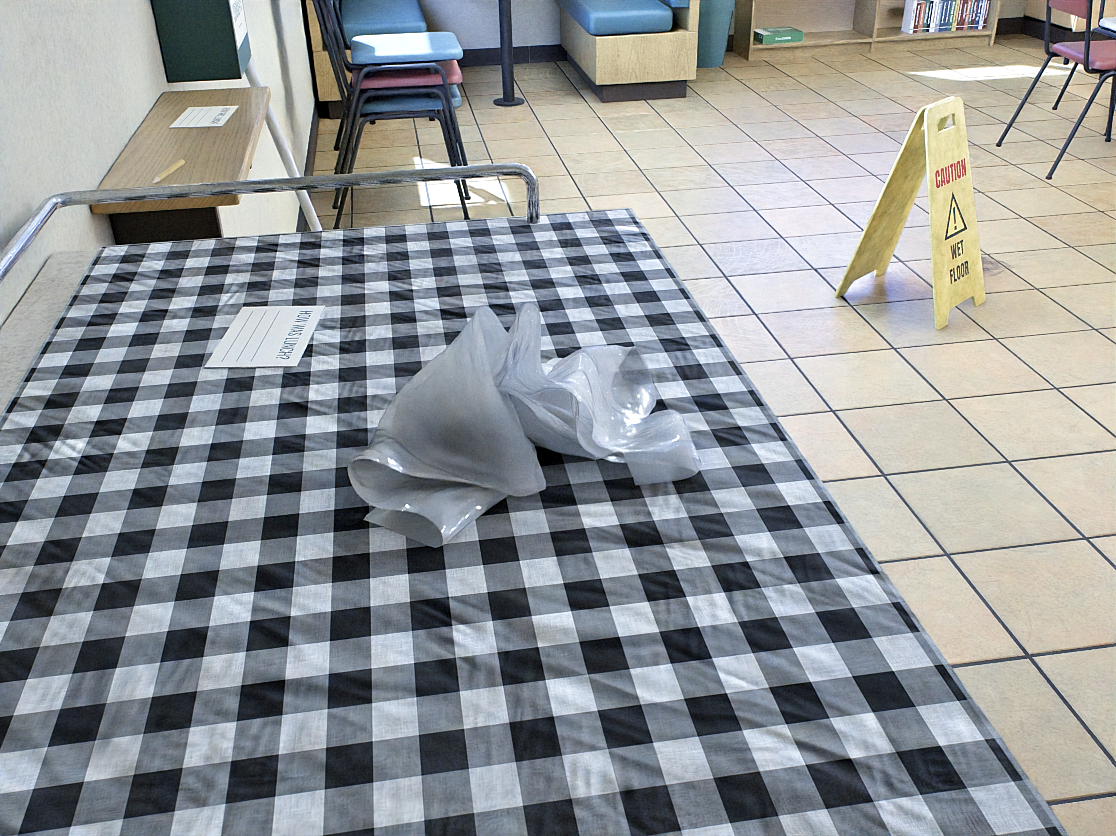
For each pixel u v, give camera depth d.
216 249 1.090
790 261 3.643
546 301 0.957
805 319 3.233
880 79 5.957
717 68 6.311
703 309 3.314
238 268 1.043
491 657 0.557
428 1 6.307
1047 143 4.796
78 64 1.268
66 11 1.243
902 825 0.461
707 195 4.277
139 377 0.844
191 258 1.069
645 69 5.561
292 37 4.442
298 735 0.513
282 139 2.185
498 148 4.937
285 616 0.589
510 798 0.477
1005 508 2.353
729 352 0.860
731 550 0.632
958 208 3.138
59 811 0.478
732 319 3.245
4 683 0.549
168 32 1.736
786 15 6.664
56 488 0.707
